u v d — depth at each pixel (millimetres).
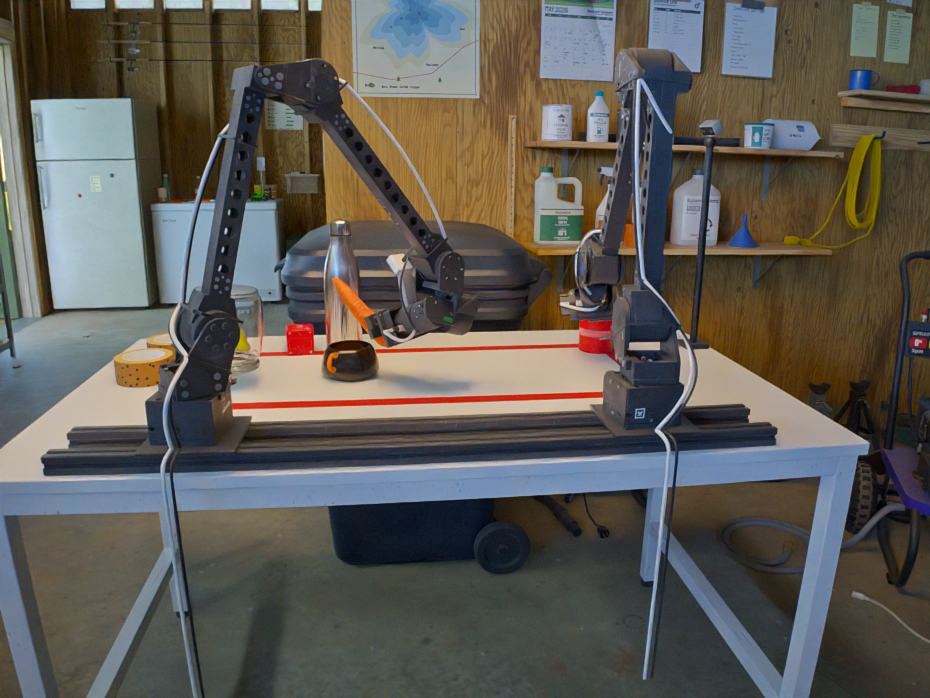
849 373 3061
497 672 1644
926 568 2062
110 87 5722
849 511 2191
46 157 4999
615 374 1095
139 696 1518
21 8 4959
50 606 1816
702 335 2877
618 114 2375
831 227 2858
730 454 1056
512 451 1019
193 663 1635
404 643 1740
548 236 2475
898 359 2208
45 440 1044
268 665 1643
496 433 1098
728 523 2315
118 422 1126
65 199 5101
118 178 5135
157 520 2297
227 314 965
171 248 5438
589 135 2377
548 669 1656
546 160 2576
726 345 2910
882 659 1669
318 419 1163
